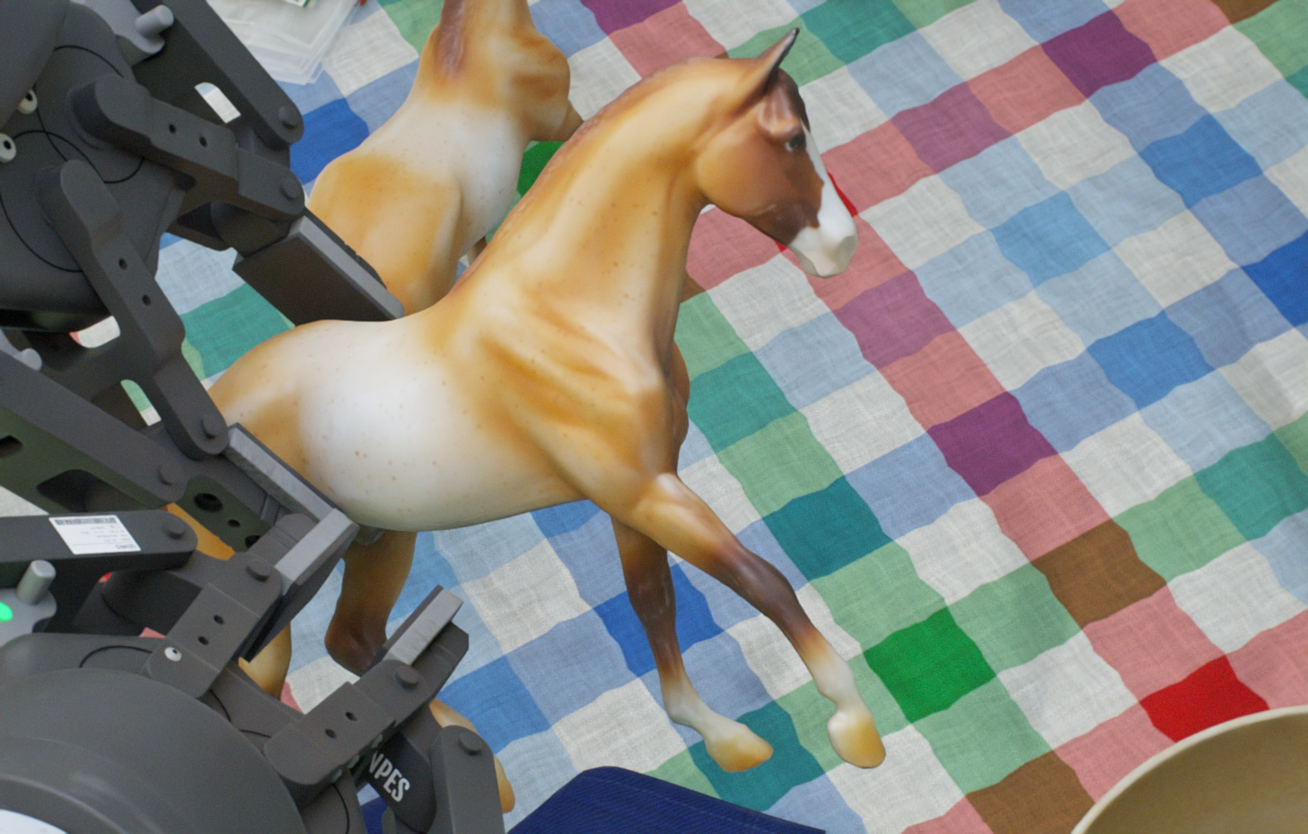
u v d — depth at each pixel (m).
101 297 0.657
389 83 1.193
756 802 0.995
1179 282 1.102
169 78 0.718
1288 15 1.171
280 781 0.539
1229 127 1.141
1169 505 1.047
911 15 1.189
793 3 1.198
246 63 0.720
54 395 0.638
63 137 0.666
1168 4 1.180
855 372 1.092
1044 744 0.997
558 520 1.067
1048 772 0.991
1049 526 1.046
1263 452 1.055
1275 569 1.028
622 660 1.031
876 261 1.120
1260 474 1.050
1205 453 1.058
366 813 0.987
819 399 1.086
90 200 0.654
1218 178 1.128
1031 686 1.011
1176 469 1.055
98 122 0.668
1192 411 1.068
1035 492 1.055
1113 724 1.000
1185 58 1.163
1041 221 1.124
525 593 1.051
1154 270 1.106
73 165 0.653
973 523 1.050
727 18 1.197
